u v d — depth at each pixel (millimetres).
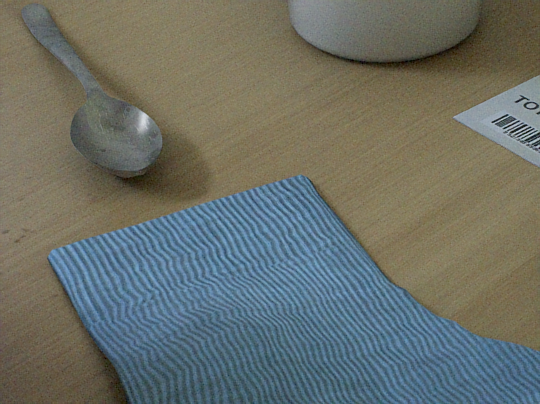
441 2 524
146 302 418
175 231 450
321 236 445
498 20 563
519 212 456
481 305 419
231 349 381
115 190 477
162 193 474
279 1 585
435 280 429
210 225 451
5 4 595
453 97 516
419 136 496
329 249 439
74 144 484
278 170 482
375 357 395
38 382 400
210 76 537
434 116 506
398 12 521
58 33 563
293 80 532
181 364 380
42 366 406
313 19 537
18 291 435
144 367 382
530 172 474
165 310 411
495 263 435
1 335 418
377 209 461
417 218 456
